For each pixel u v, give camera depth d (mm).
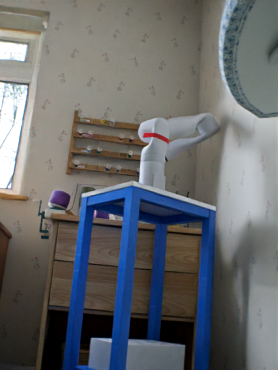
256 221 1526
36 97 2467
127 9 2692
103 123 2430
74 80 2522
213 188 2093
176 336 2148
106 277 1867
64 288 1833
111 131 2471
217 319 1802
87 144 2434
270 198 1431
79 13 2642
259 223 1497
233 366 1557
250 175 1634
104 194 1540
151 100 2551
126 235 1386
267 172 1479
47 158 2385
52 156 2391
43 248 2261
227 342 1652
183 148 2086
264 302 1376
